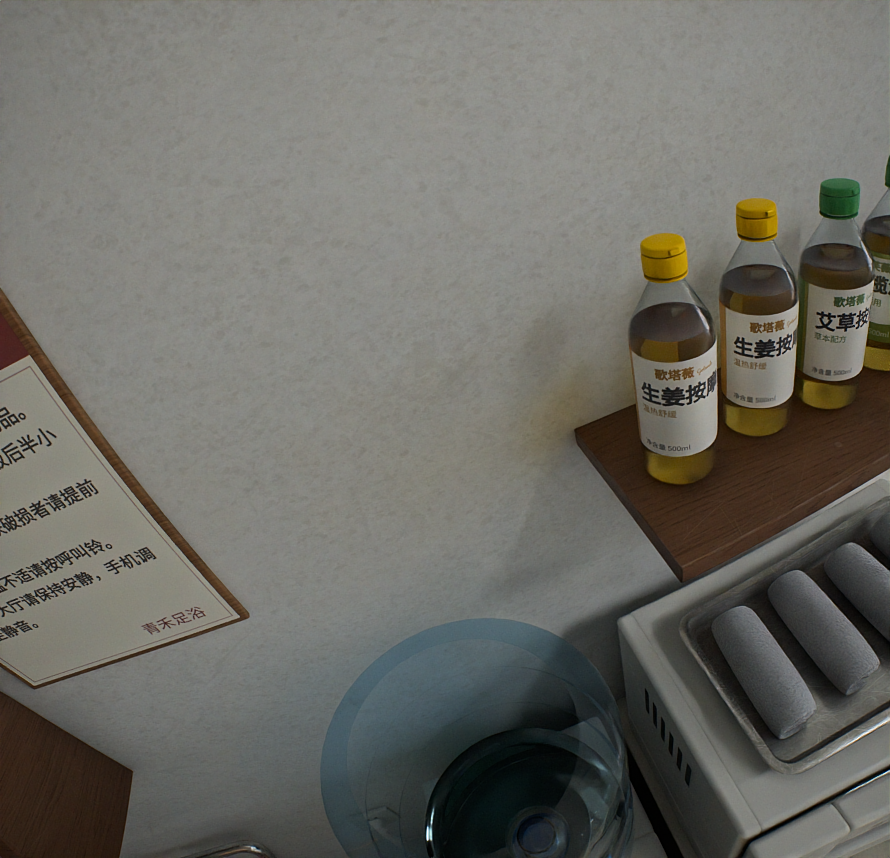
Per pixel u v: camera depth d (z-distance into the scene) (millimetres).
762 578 610
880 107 450
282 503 526
